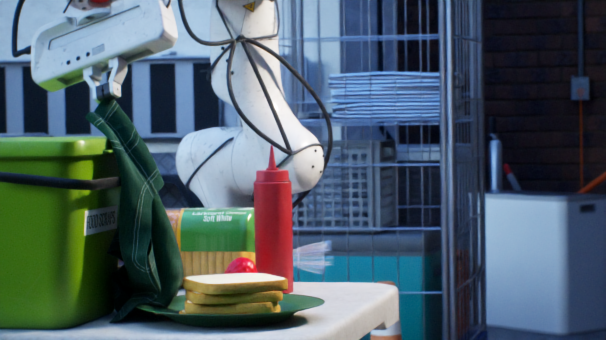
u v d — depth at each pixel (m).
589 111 9.077
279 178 2.377
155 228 2.125
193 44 7.695
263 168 2.708
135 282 2.110
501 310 7.556
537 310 7.378
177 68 7.576
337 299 2.312
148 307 2.098
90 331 2.024
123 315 2.098
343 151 5.450
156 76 7.599
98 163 2.096
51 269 2.031
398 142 9.017
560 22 9.086
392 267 5.427
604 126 9.063
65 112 7.700
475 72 5.934
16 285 2.042
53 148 2.003
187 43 7.701
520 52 9.147
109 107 2.129
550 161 9.134
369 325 2.240
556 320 7.292
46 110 7.719
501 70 9.168
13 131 7.760
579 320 7.328
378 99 5.485
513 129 9.168
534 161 9.153
